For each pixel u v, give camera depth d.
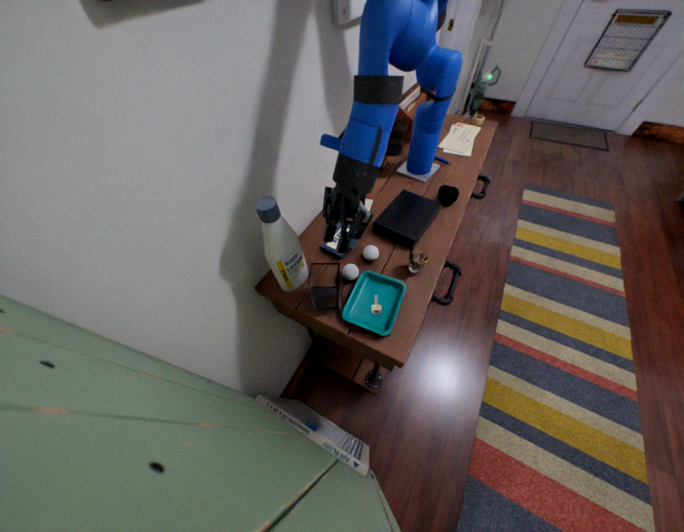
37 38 0.215
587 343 1.313
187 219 0.399
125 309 0.366
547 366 1.253
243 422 0.377
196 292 0.470
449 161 0.921
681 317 1.383
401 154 0.961
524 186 2.101
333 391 1.220
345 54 0.603
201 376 0.563
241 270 0.560
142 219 0.341
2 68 0.205
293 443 0.469
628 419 1.110
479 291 1.523
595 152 2.371
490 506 0.960
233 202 0.469
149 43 0.280
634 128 2.477
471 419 1.133
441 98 0.662
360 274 0.635
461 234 1.806
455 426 1.119
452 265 0.748
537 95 2.648
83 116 0.256
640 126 2.449
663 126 2.378
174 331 0.458
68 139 0.253
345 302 0.589
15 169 0.230
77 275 0.300
